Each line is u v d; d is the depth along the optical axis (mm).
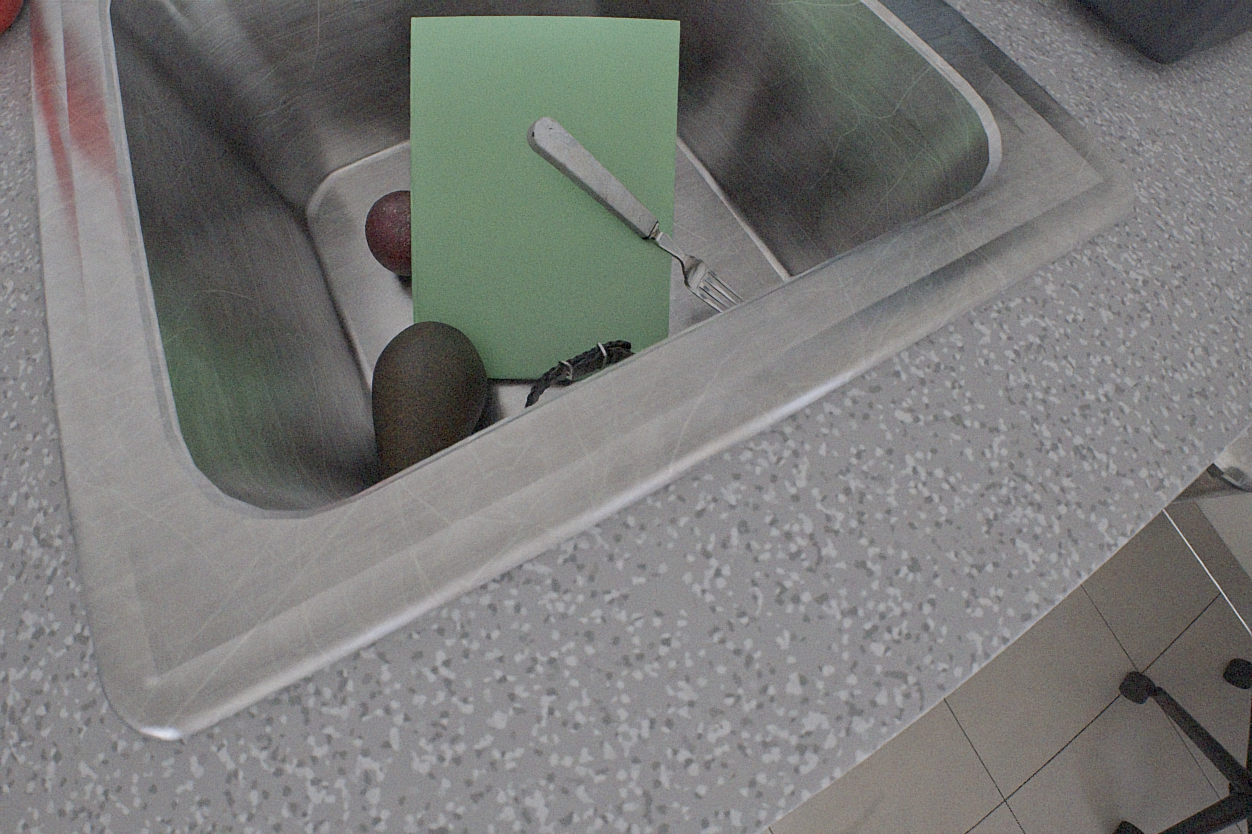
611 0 362
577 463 136
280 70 301
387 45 323
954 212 168
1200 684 930
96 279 153
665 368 145
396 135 383
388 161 388
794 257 344
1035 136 182
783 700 120
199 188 221
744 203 366
